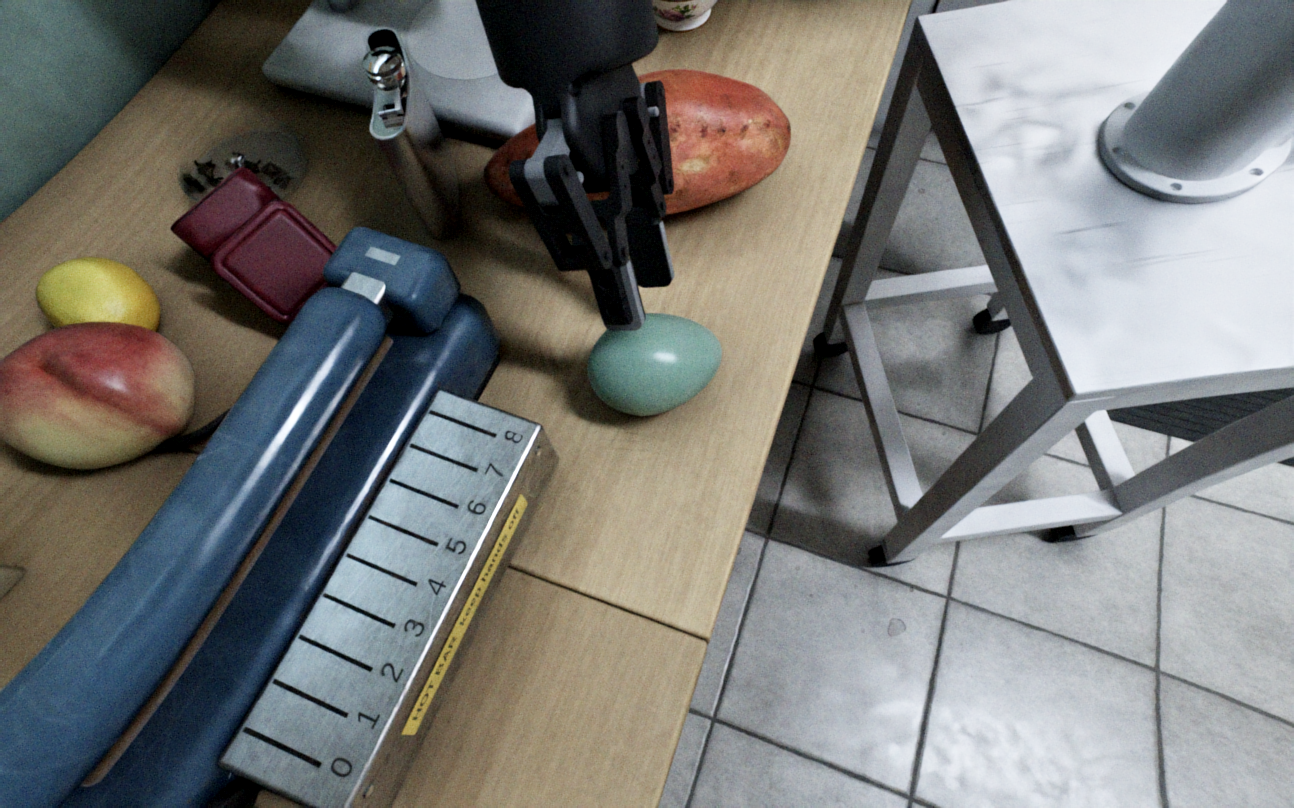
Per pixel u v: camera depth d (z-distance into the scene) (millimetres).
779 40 573
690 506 416
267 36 609
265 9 624
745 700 1145
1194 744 1095
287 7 624
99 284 450
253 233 442
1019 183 662
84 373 392
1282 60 548
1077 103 698
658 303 476
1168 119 613
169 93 586
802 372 1384
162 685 327
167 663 304
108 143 565
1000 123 694
